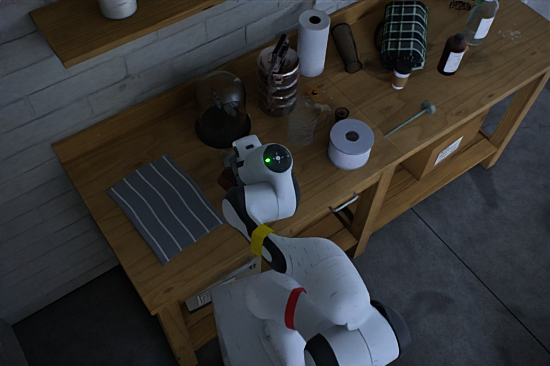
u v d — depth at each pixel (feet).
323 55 6.682
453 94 6.807
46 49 4.987
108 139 6.236
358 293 3.379
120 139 6.276
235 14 6.119
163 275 5.376
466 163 9.040
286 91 6.132
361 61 7.078
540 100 10.692
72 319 8.039
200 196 5.867
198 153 6.199
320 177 6.066
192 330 7.378
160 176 5.996
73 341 7.864
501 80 6.964
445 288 8.476
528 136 10.186
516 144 10.074
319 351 3.359
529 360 7.902
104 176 5.992
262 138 6.342
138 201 5.815
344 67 7.010
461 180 9.598
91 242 7.658
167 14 4.643
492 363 7.863
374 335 3.415
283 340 5.042
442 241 8.925
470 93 6.825
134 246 5.539
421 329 8.108
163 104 6.368
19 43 4.782
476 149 9.206
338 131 6.030
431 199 9.364
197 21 5.868
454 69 6.889
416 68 6.878
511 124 8.715
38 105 5.388
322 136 6.384
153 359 7.757
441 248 8.854
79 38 4.454
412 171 8.800
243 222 3.940
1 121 5.263
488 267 8.693
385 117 6.570
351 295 3.360
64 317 8.052
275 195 4.104
